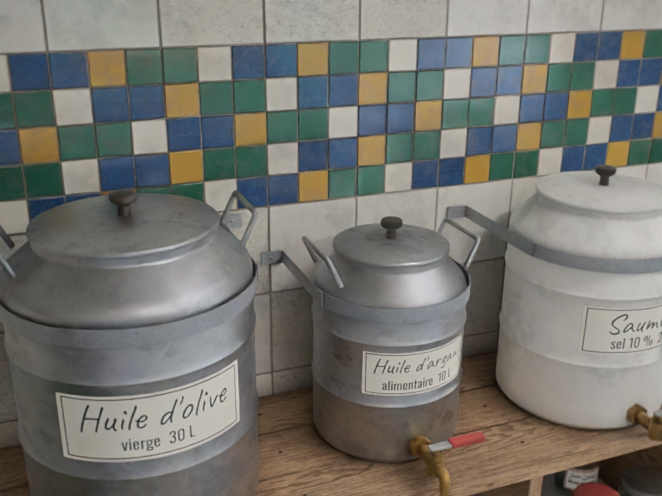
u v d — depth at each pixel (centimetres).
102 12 106.7
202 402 94.6
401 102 127.9
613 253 115.8
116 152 113.6
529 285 124.7
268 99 119.3
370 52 122.7
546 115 138.8
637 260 115.3
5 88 105.4
